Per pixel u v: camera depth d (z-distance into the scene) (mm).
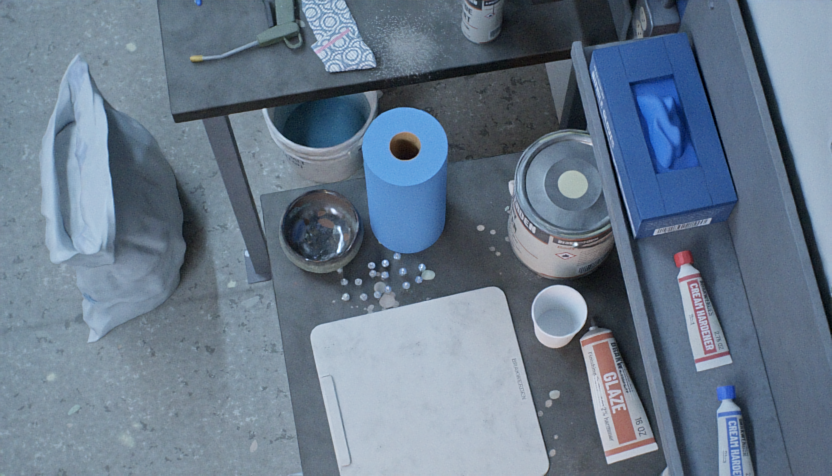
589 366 2169
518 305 2233
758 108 1684
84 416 3095
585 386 2190
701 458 1796
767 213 1718
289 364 2204
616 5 2348
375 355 2203
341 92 2378
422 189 2024
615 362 2162
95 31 3399
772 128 1675
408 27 2391
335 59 2356
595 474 2146
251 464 3060
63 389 3115
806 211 1673
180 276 3198
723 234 1894
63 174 2877
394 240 2215
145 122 3321
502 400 2179
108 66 3368
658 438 2163
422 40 2383
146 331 3157
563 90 3181
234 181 2693
